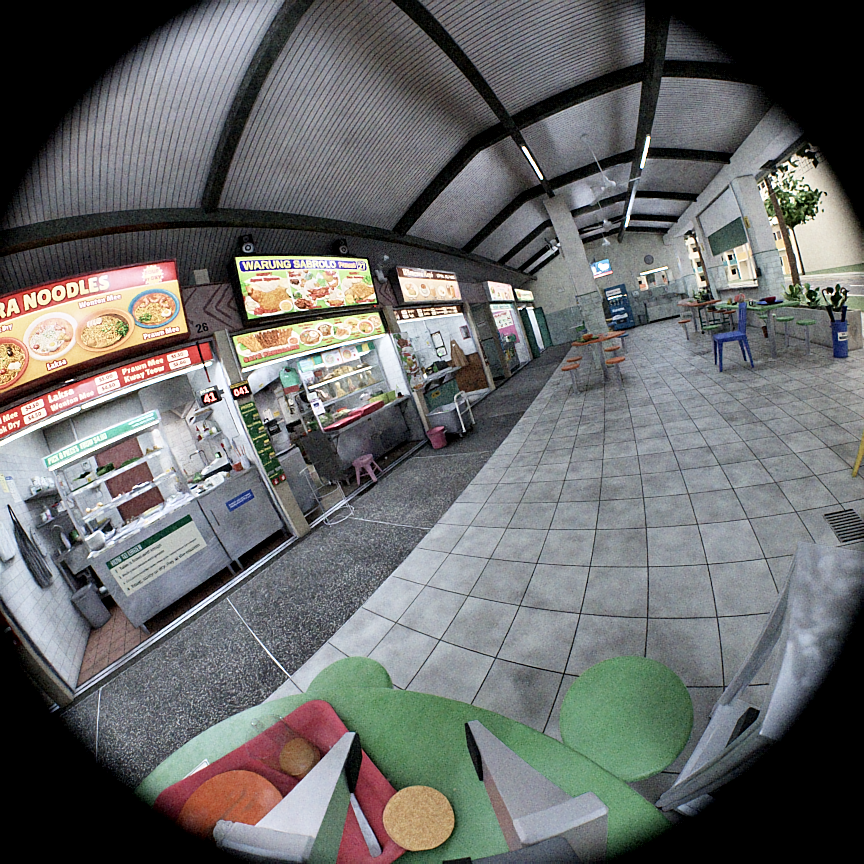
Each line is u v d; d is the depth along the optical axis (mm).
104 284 1322
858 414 770
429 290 5082
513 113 2390
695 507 1222
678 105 1774
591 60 1443
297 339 3136
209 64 766
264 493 2657
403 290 4463
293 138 1763
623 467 1933
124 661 1119
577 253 4570
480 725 103
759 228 2518
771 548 716
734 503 1069
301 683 1039
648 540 1213
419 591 1540
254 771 216
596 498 1748
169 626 1559
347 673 682
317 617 1516
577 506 1760
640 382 3556
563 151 3354
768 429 1359
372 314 4181
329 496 3624
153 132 932
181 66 657
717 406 2032
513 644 1013
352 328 3836
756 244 2700
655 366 3982
